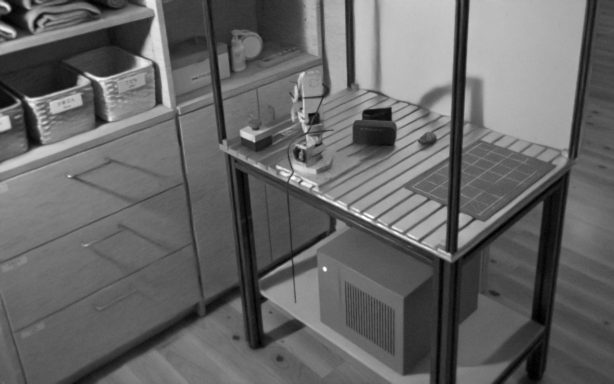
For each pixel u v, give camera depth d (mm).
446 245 1477
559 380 2149
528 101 1909
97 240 2049
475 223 1584
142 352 2354
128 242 2168
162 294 2325
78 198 2001
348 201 1701
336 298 2007
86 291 2109
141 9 2040
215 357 2315
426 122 2104
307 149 1794
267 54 2603
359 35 2316
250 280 2219
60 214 1975
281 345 2352
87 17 1927
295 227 2706
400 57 2210
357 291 1920
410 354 1891
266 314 2501
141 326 2299
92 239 2072
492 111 2012
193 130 2224
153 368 2282
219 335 2412
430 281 1863
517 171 1792
